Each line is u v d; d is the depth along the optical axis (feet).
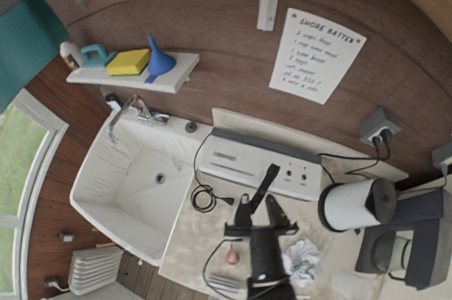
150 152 3.084
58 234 1.873
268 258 0.659
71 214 2.293
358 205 0.938
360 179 1.586
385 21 0.363
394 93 0.676
